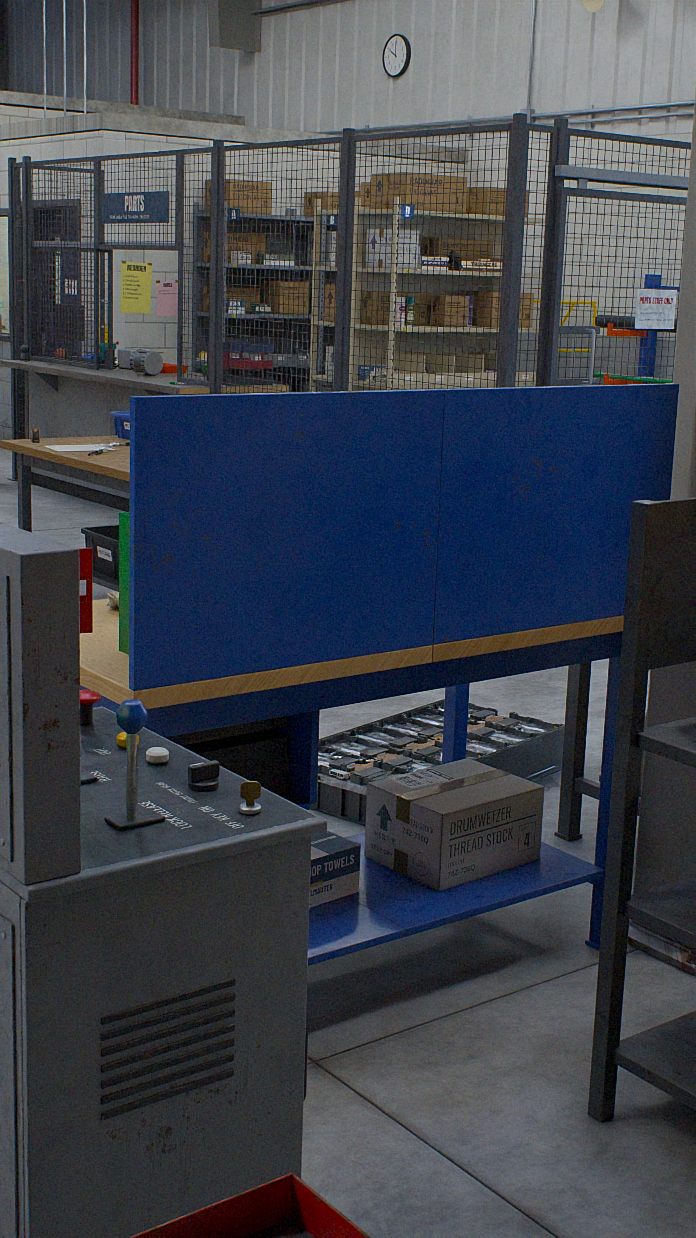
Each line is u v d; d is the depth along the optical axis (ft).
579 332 24.871
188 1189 6.700
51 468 23.627
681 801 12.607
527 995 11.998
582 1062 10.999
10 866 5.998
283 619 9.973
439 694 20.527
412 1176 9.537
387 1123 10.122
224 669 9.762
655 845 12.890
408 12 47.899
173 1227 3.472
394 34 48.331
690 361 12.061
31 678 5.755
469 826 12.214
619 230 41.878
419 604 10.670
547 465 11.172
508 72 44.660
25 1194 6.218
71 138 40.362
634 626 9.510
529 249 44.722
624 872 9.857
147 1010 6.367
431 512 10.575
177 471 9.271
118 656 10.202
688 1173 9.672
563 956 12.711
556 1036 11.364
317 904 11.791
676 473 12.292
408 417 10.290
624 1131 10.125
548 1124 10.177
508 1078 10.744
